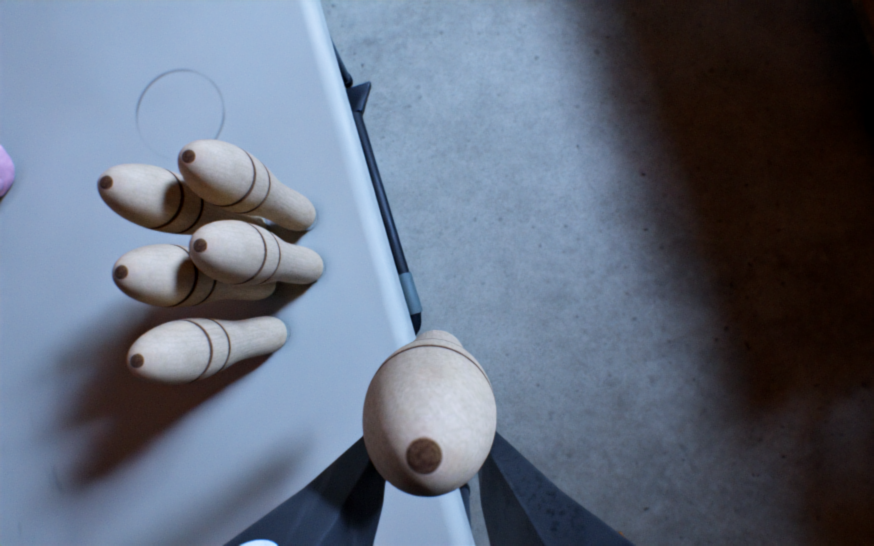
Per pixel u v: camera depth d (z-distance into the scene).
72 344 0.291
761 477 0.949
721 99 1.000
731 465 0.955
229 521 0.278
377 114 1.051
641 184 1.001
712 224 0.986
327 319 0.281
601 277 0.995
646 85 1.012
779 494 0.945
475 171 1.027
